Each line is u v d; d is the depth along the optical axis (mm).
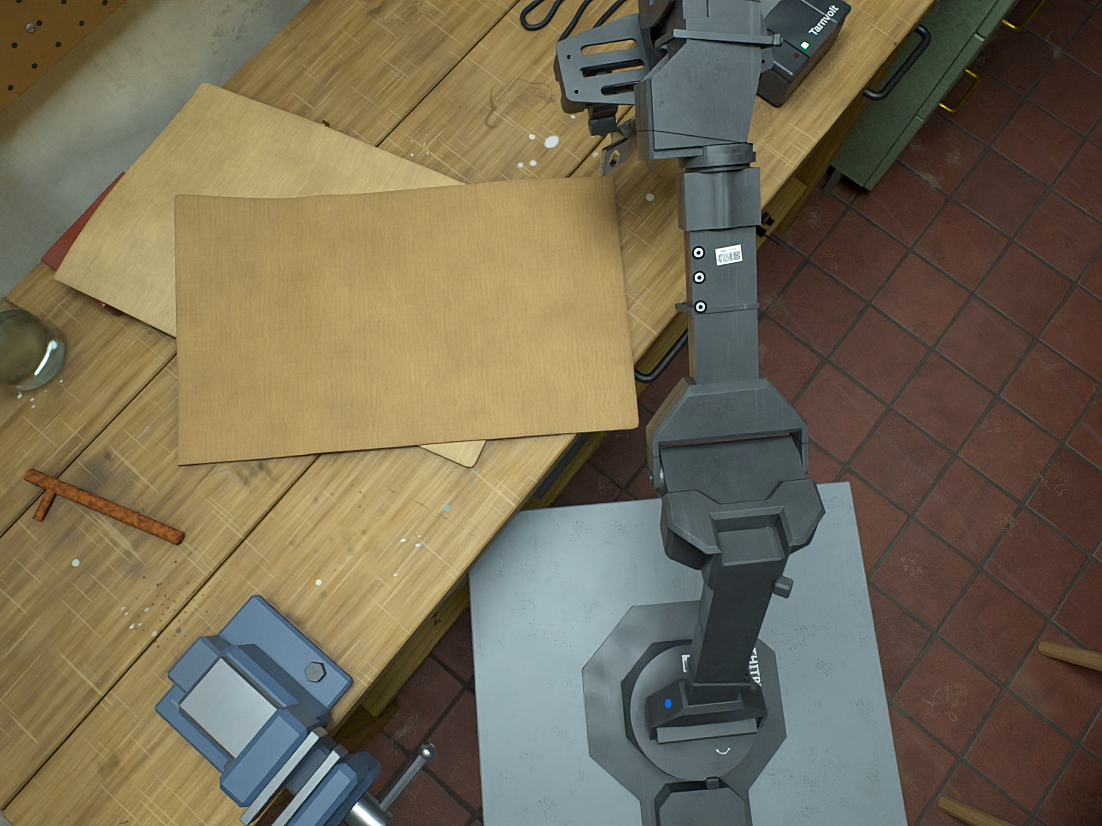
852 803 845
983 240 1771
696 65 464
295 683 670
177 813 667
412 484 733
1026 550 1615
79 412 746
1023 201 1794
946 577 1602
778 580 525
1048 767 1521
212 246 760
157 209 754
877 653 880
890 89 940
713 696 676
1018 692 1553
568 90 563
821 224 1777
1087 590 1598
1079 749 1528
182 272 751
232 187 781
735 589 533
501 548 904
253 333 755
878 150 1569
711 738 729
